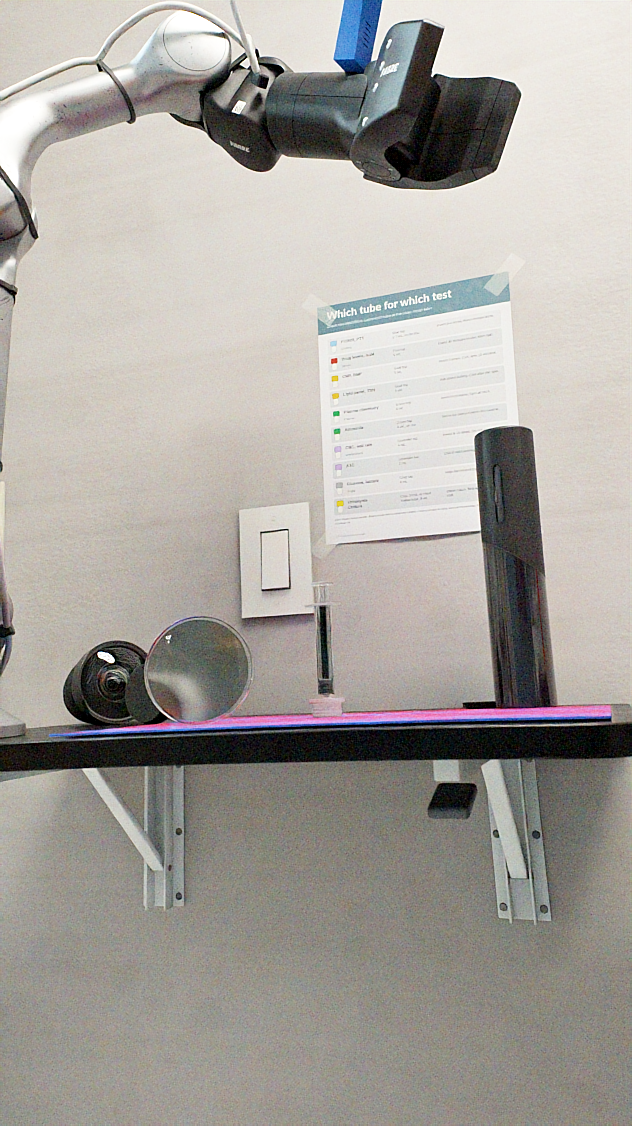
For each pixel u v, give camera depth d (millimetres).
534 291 921
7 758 558
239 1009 904
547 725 458
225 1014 907
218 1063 902
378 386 959
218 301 1042
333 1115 860
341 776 906
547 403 898
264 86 771
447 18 1002
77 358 1093
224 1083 898
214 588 986
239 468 999
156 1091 918
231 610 975
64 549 1056
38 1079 961
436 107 724
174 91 786
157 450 1037
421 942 857
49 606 1051
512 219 941
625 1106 787
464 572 898
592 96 935
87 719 889
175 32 775
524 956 827
